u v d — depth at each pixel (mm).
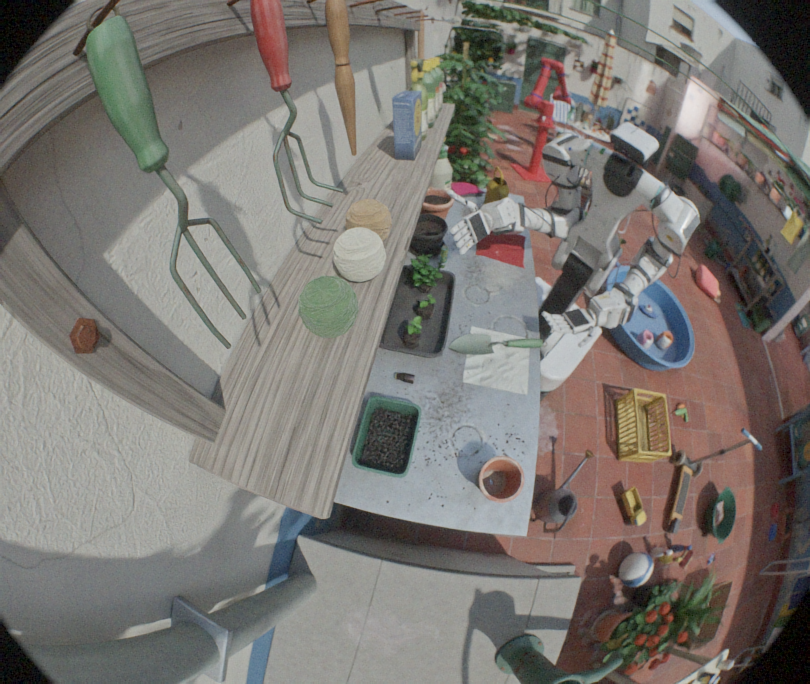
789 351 1522
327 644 534
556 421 1543
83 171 105
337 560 673
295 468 298
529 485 663
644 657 429
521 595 587
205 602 304
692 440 1345
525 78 4096
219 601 343
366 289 418
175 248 163
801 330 1441
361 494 678
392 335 898
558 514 1114
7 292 58
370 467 673
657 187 500
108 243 160
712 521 915
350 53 424
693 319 1862
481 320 918
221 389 348
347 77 285
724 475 1138
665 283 2083
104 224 149
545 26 2342
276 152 244
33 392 101
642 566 881
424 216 1038
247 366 364
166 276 241
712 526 898
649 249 750
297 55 288
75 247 126
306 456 305
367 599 613
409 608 596
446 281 981
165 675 95
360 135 635
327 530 1018
